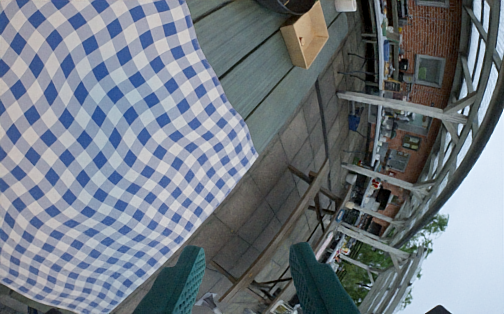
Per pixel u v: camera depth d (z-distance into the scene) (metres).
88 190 0.303
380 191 6.454
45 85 0.230
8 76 0.180
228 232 1.811
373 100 2.493
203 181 0.494
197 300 1.730
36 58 0.211
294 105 0.718
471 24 1.581
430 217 2.177
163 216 0.428
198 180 0.482
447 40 2.499
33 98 0.218
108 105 0.314
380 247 2.596
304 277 0.065
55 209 0.255
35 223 0.222
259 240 2.285
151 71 0.358
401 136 4.892
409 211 4.323
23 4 0.171
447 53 2.641
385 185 6.642
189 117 0.435
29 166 0.220
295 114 2.187
